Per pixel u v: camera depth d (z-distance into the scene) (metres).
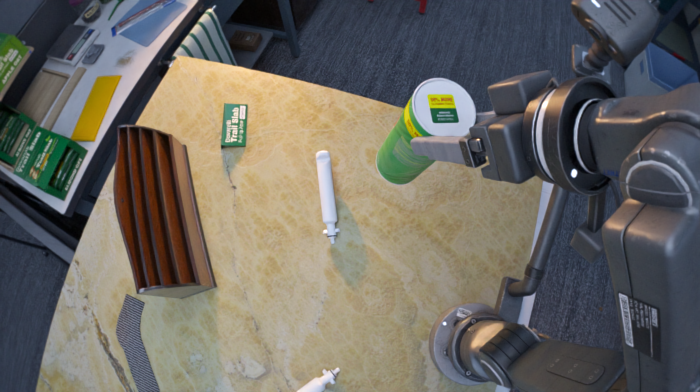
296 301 0.623
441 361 0.546
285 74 1.830
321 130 0.726
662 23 1.421
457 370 0.496
